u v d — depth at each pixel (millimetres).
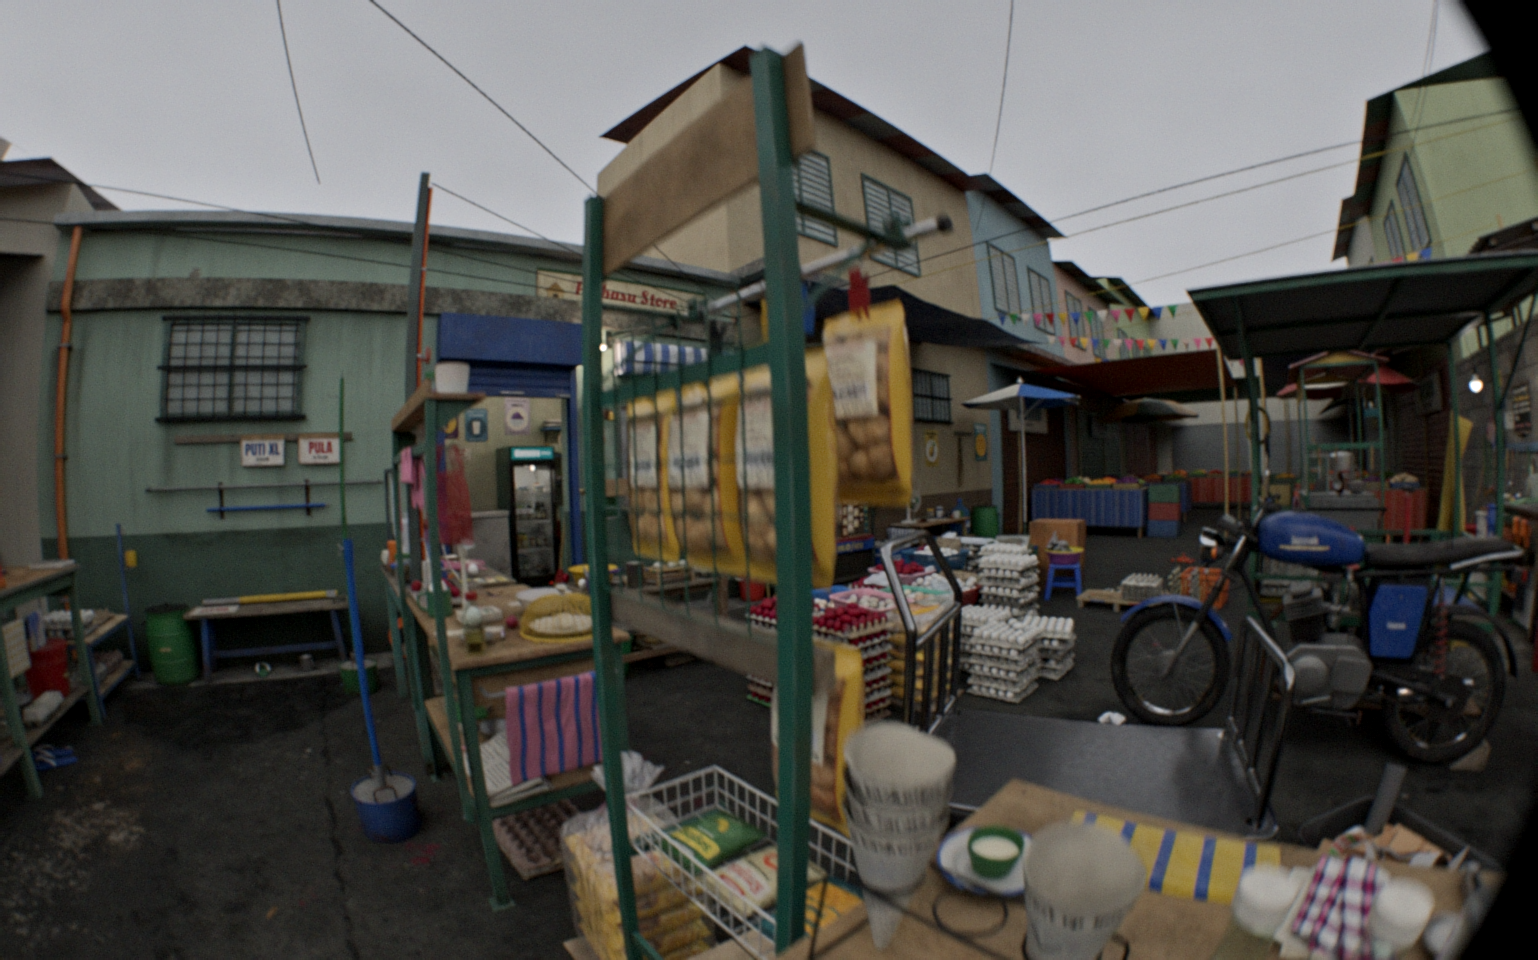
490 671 1301
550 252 4194
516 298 4095
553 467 5929
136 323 2524
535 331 4037
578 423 4454
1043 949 245
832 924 432
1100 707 2241
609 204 844
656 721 2602
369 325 3508
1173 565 5102
